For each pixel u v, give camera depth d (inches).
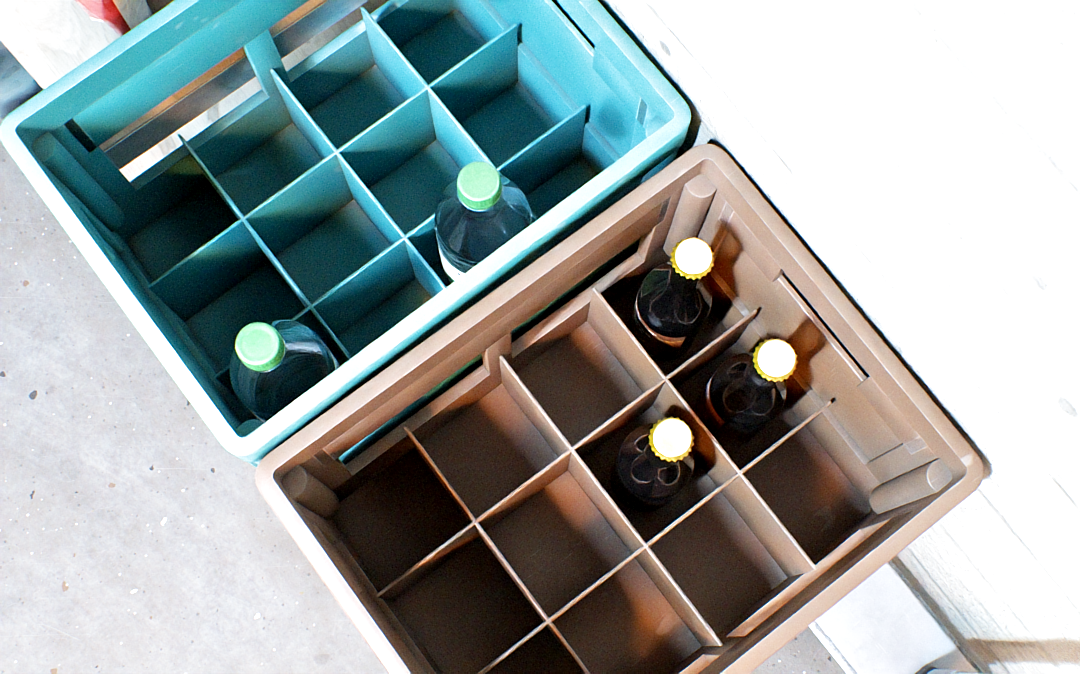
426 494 44.24
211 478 56.53
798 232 36.14
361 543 43.82
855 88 28.07
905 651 46.32
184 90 42.18
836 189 32.20
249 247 43.88
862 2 25.58
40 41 42.53
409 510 44.10
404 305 45.78
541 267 35.60
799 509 44.28
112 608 55.17
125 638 54.89
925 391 35.59
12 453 56.67
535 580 43.61
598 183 35.77
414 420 42.08
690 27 33.49
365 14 43.54
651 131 37.50
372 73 47.83
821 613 33.52
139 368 57.63
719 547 43.94
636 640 43.19
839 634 46.42
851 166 30.66
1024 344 28.90
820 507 44.30
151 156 56.23
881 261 32.64
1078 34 20.61
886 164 29.09
